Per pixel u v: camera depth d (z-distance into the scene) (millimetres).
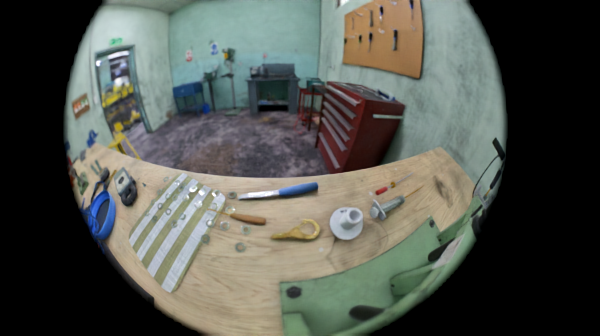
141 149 1390
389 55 736
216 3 1754
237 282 82
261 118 2640
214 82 2784
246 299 55
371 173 289
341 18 1378
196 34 2085
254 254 134
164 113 2385
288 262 125
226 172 1331
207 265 94
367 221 174
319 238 162
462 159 178
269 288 80
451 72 225
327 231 172
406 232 118
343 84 1144
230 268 102
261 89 2990
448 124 306
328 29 1921
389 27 617
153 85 1858
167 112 2506
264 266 116
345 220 156
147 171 231
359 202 218
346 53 1459
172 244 99
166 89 2371
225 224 176
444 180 176
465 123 174
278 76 2586
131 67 1081
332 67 1960
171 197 190
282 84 2962
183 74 2542
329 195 245
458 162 205
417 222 123
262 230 177
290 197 245
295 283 85
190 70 2528
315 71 2837
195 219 166
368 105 675
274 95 3087
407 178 245
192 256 97
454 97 242
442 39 201
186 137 1902
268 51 2550
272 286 84
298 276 101
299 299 58
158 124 2164
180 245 106
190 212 176
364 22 913
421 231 93
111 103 1173
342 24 1404
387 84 862
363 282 63
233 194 241
